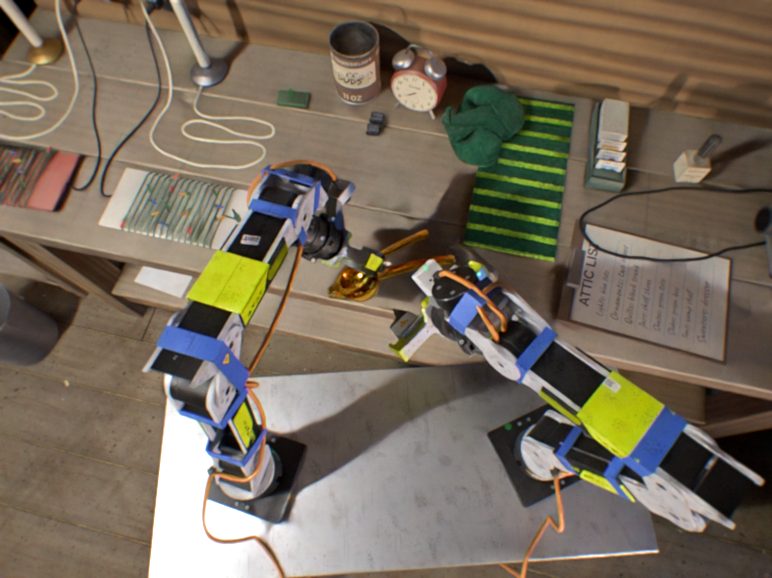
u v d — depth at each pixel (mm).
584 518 886
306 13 1100
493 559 864
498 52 1081
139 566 1498
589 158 1063
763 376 902
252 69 1187
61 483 1588
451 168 1076
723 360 910
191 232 1009
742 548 1493
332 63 1077
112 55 1211
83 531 1535
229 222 1016
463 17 1023
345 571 861
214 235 997
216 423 609
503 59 1095
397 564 864
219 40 1224
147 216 1015
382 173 1074
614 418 542
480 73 1144
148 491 1576
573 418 565
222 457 732
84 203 1057
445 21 1041
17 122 1140
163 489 914
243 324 586
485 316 591
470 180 1064
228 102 1152
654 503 583
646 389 1445
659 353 921
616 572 1476
